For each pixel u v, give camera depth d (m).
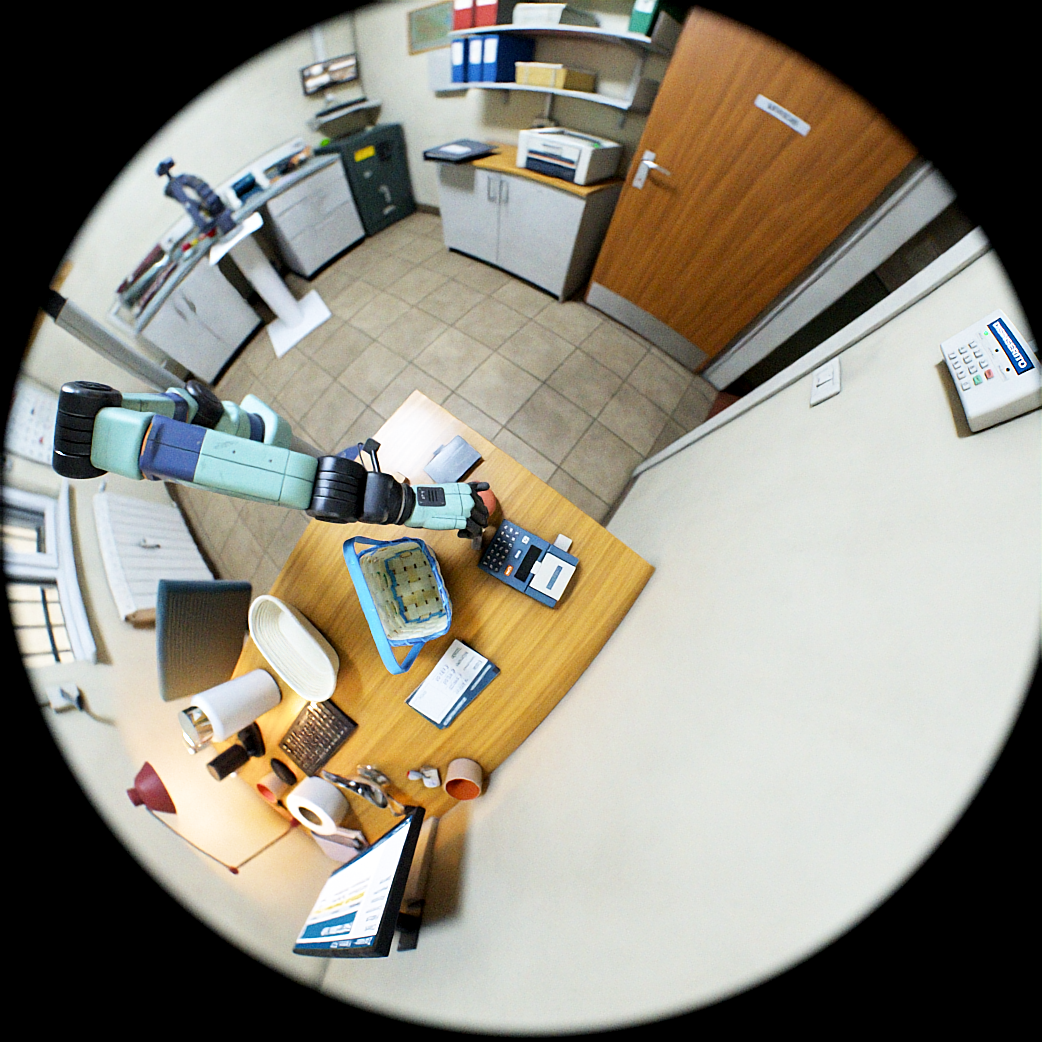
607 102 0.366
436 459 0.601
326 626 0.538
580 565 0.615
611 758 0.316
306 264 1.278
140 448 0.115
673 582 0.529
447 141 0.917
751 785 0.136
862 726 0.085
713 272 0.938
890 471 0.171
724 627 0.329
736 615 0.322
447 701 0.534
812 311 0.753
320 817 0.344
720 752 0.195
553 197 0.891
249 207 0.559
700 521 0.580
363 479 0.339
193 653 0.401
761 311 0.971
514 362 1.481
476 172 0.873
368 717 0.513
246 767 0.405
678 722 0.277
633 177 0.696
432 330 1.470
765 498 0.406
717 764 0.186
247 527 1.199
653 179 0.662
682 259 0.976
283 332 1.372
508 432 1.418
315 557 0.558
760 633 0.265
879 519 0.171
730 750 0.187
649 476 1.187
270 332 1.363
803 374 0.434
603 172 0.774
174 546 0.802
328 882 0.187
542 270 1.381
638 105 0.357
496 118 0.691
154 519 0.731
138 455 0.114
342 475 0.304
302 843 0.337
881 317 0.195
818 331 0.897
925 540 0.103
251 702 0.376
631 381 1.537
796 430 0.401
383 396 1.385
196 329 0.836
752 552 0.368
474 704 0.548
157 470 0.136
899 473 0.156
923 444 0.123
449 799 0.493
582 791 0.296
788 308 0.844
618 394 1.513
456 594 0.582
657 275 1.143
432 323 1.478
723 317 1.123
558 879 0.167
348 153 0.744
